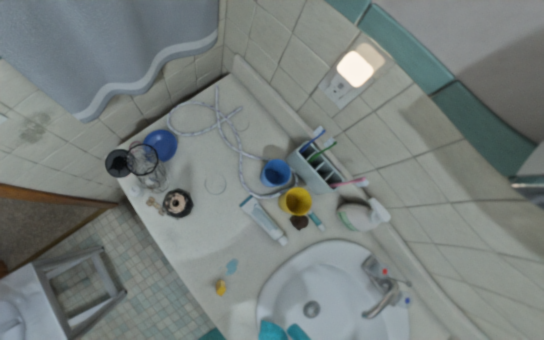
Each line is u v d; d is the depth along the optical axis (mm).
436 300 432
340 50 367
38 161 584
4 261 1268
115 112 644
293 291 628
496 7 167
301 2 373
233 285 535
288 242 566
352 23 316
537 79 171
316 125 555
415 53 253
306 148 585
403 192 407
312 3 356
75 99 402
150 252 1300
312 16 373
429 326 461
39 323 633
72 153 664
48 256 1289
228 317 507
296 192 568
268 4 445
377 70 325
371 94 362
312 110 535
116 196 1275
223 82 732
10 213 1382
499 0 164
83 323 743
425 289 449
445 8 198
